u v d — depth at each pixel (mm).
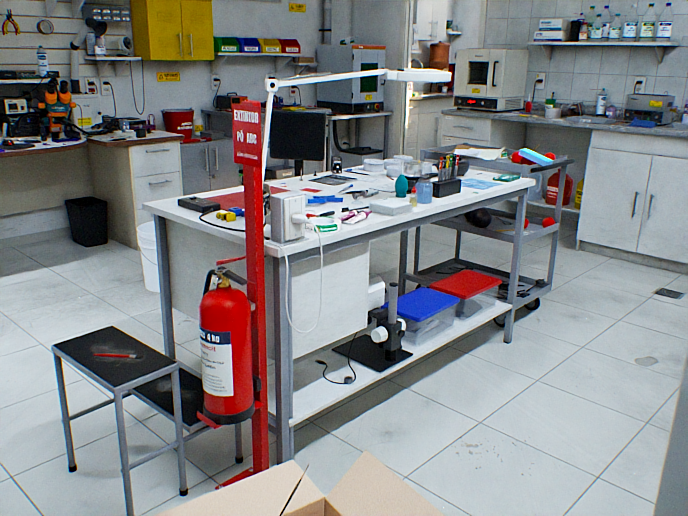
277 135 4337
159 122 4919
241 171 5533
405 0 5659
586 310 3430
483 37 5202
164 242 2265
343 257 2044
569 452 2203
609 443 2258
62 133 4093
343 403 2483
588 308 3456
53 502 1917
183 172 4601
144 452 2161
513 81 4811
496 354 2909
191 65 5009
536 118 4411
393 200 2213
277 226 1780
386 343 2340
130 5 4528
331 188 2534
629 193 4099
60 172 4375
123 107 4679
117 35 4519
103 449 2173
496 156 3229
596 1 4526
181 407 2014
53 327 3105
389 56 5927
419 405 2479
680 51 4222
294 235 1799
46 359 2790
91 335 1982
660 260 4109
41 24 4123
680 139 3837
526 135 5134
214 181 4817
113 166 4270
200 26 4720
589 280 3886
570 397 2557
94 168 4480
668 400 2547
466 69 4862
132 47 4625
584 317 3337
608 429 2343
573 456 2181
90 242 4338
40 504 1907
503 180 2721
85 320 3191
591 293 3674
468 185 2636
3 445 2185
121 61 4456
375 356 2402
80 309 3323
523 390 2606
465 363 2821
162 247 2264
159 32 4495
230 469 2082
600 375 2736
